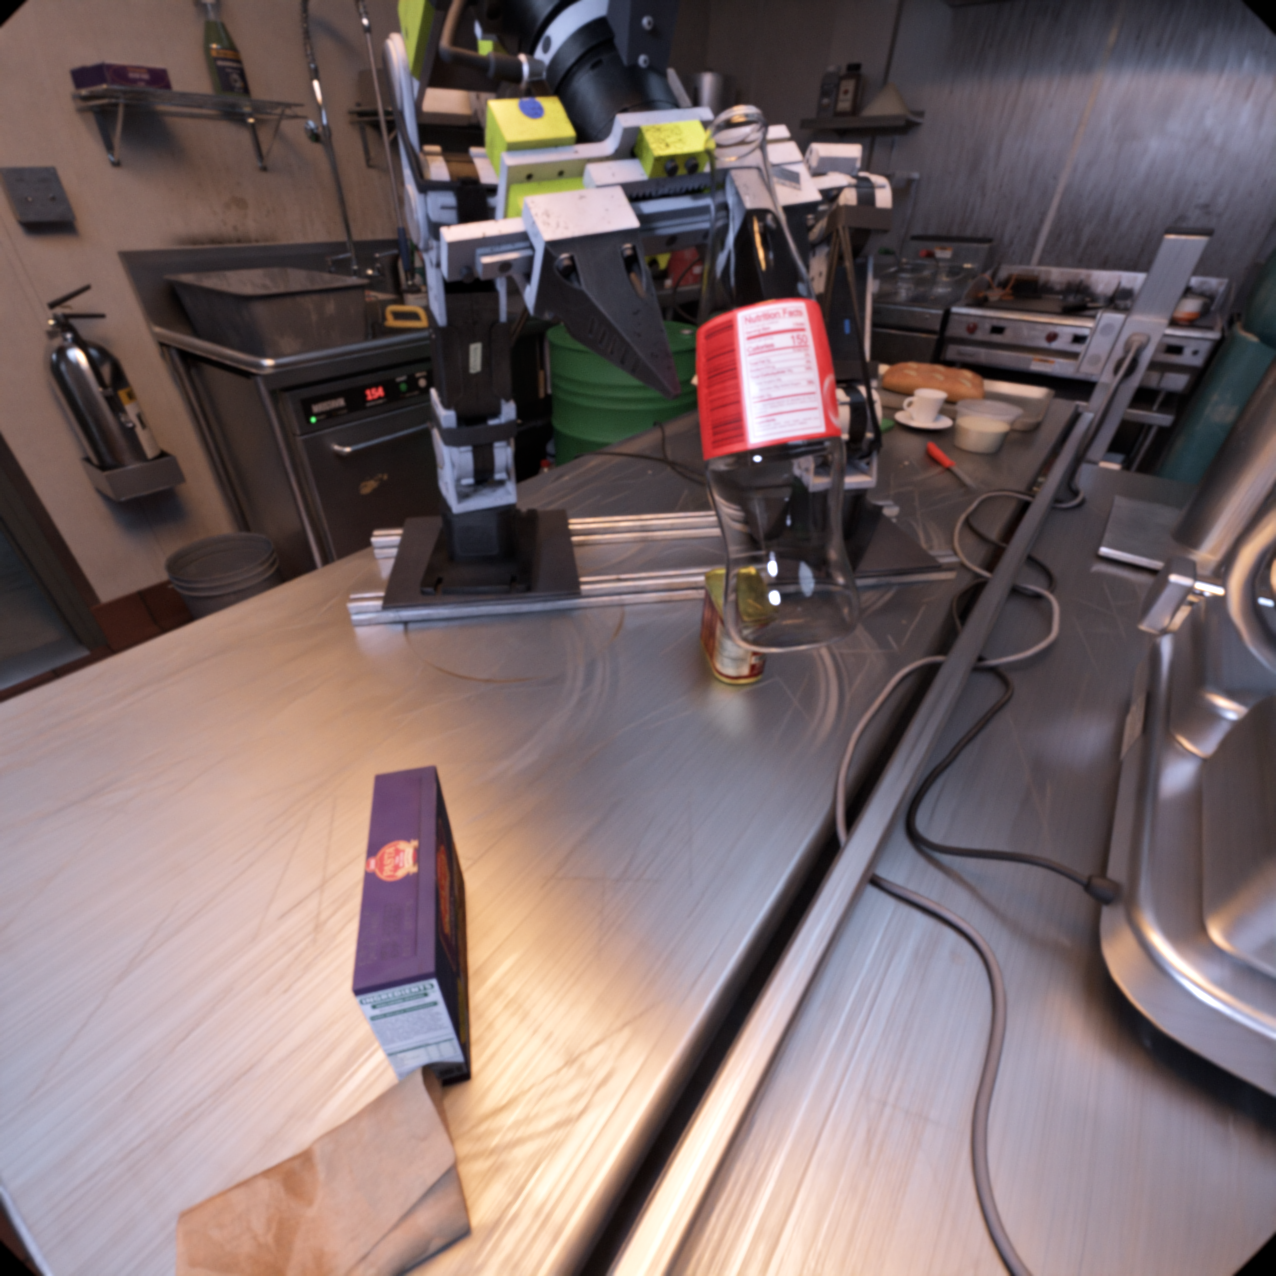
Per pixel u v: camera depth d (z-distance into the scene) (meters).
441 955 0.308
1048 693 0.647
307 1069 0.363
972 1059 0.374
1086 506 1.034
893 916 0.446
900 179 2.867
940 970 0.415
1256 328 1.099
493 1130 0.341
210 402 2.039
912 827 0.499
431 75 0.424
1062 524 0.977
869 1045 0.378
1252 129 2.427
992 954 0.418
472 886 0.459
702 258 0.305
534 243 0.243
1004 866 0.480
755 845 0.492
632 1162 0.336
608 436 2.169
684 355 2.069
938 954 0.424
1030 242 2.982
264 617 0.735
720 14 3.322
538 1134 0.340
